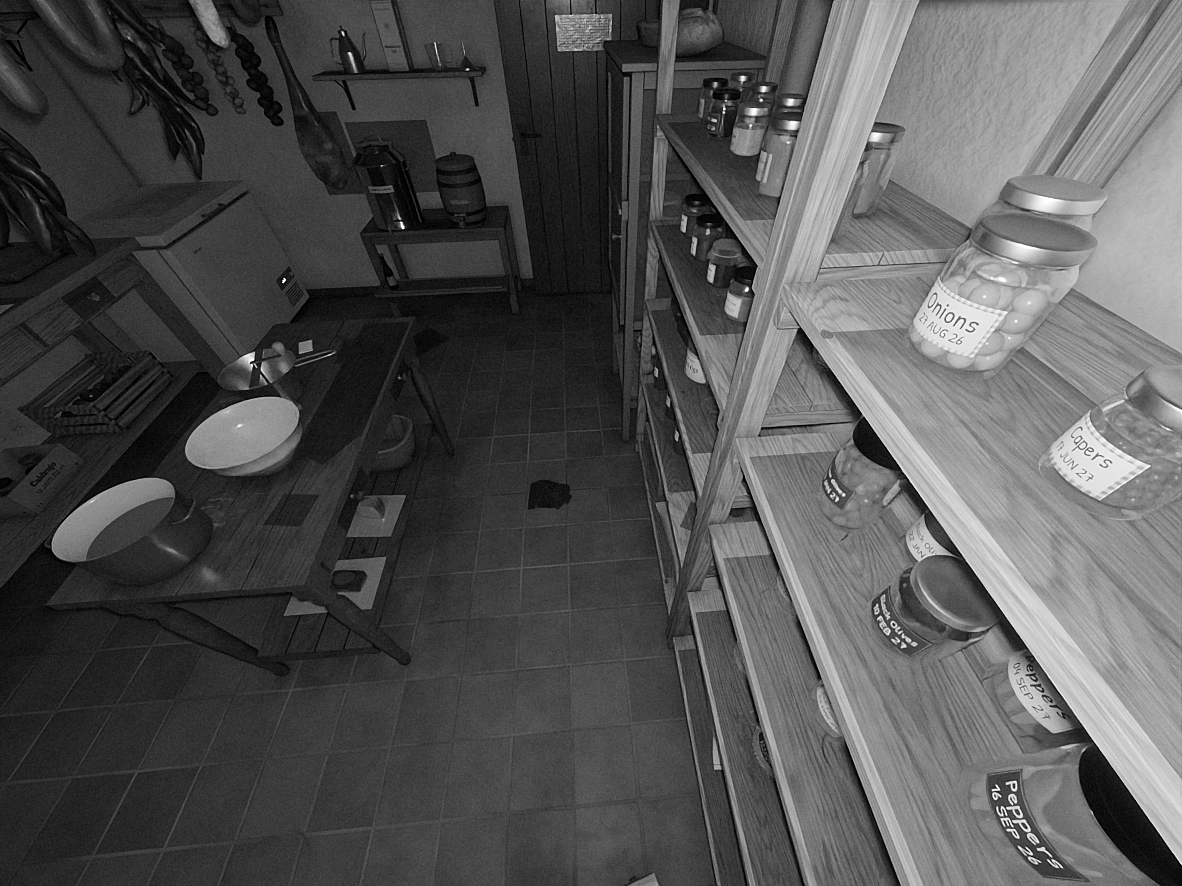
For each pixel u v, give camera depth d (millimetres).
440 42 2389
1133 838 273
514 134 2604
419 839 1247
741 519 1365
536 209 2923
